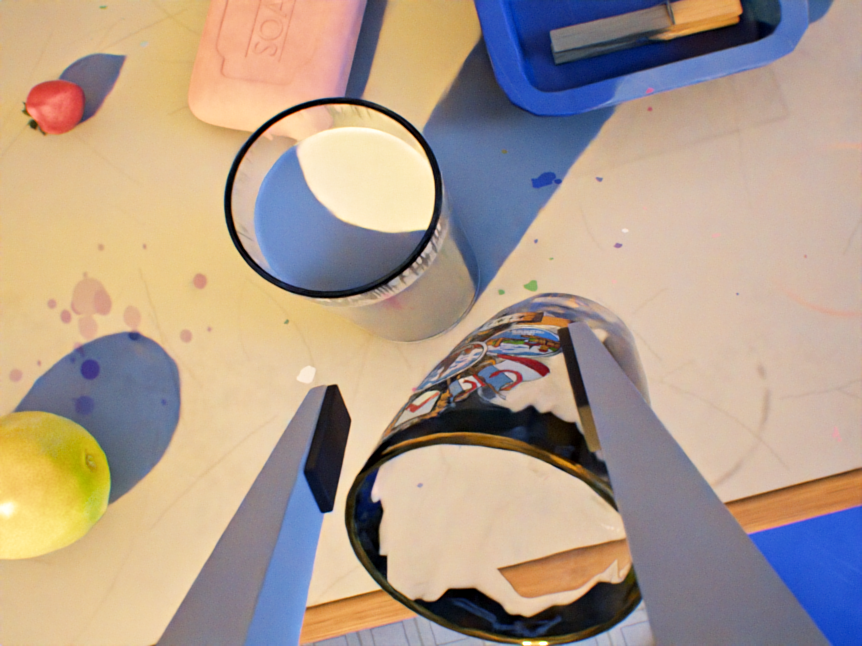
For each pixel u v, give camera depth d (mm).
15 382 459
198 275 453
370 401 435
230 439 442
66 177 468
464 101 446
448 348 434
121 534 443
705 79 404
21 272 465
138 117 467
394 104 451
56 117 451
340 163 325
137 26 473
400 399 434
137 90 469
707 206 426
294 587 140
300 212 325
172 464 444
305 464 161
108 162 466
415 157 322
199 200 458
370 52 455
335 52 432
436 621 187
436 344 435
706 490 121
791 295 417
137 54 471
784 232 421
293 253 323
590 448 155
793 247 419
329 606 427
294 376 441
